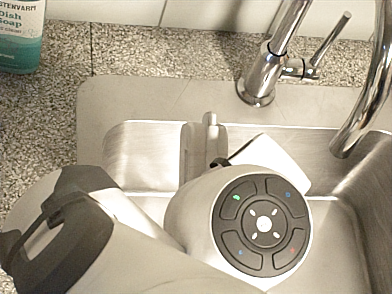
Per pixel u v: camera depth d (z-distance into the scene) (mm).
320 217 1176
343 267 1143
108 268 368
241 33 1098
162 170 1092
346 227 1177
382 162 1105
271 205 528
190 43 1071
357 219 1182
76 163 946
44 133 956
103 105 991
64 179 541
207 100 1028
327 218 1178
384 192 1116
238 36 1094
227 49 1079
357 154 1108
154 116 999
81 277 373
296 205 535
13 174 921
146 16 1053
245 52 1083
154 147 1043
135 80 1019
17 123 955
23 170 926
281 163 687
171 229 639
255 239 520
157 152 1054
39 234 446
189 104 1019
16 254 454
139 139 1025
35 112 968
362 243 1163
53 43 1023
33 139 949
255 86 1015
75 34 1038
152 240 391
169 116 1003
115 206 553
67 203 451
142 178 1104
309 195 1187
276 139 1056
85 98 990
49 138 954
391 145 1079
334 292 1121
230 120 1020
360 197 1167
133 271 358
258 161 680
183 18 1063
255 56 1083
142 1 1027
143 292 324
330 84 1087
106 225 395
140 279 348
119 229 395
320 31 1114
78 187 511
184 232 574
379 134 1070
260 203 526
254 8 1058
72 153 951
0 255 557
